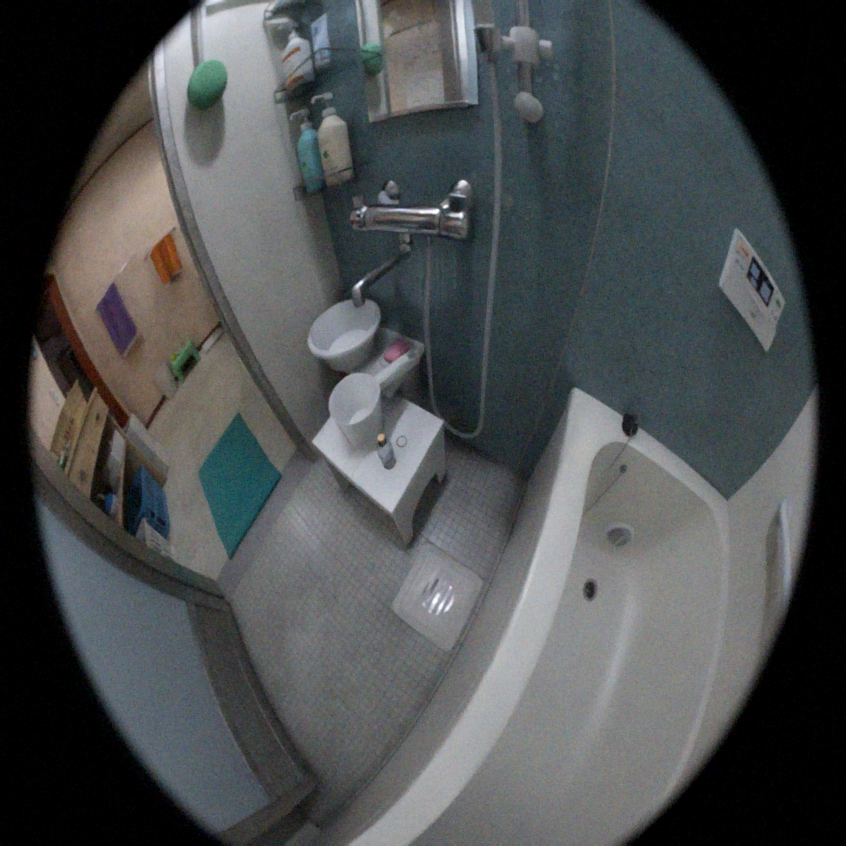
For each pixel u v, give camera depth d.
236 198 0.347
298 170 0.459
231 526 0.815
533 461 0.785
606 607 0.525
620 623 0.473
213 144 0.210
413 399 0.888
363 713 0.473
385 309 0.764
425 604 0.675
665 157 0.106
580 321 0.411
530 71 0.138
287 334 0.673
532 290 0.444
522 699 0.438
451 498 0.857
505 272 0.458
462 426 0.922
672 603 0.313
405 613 0.655
